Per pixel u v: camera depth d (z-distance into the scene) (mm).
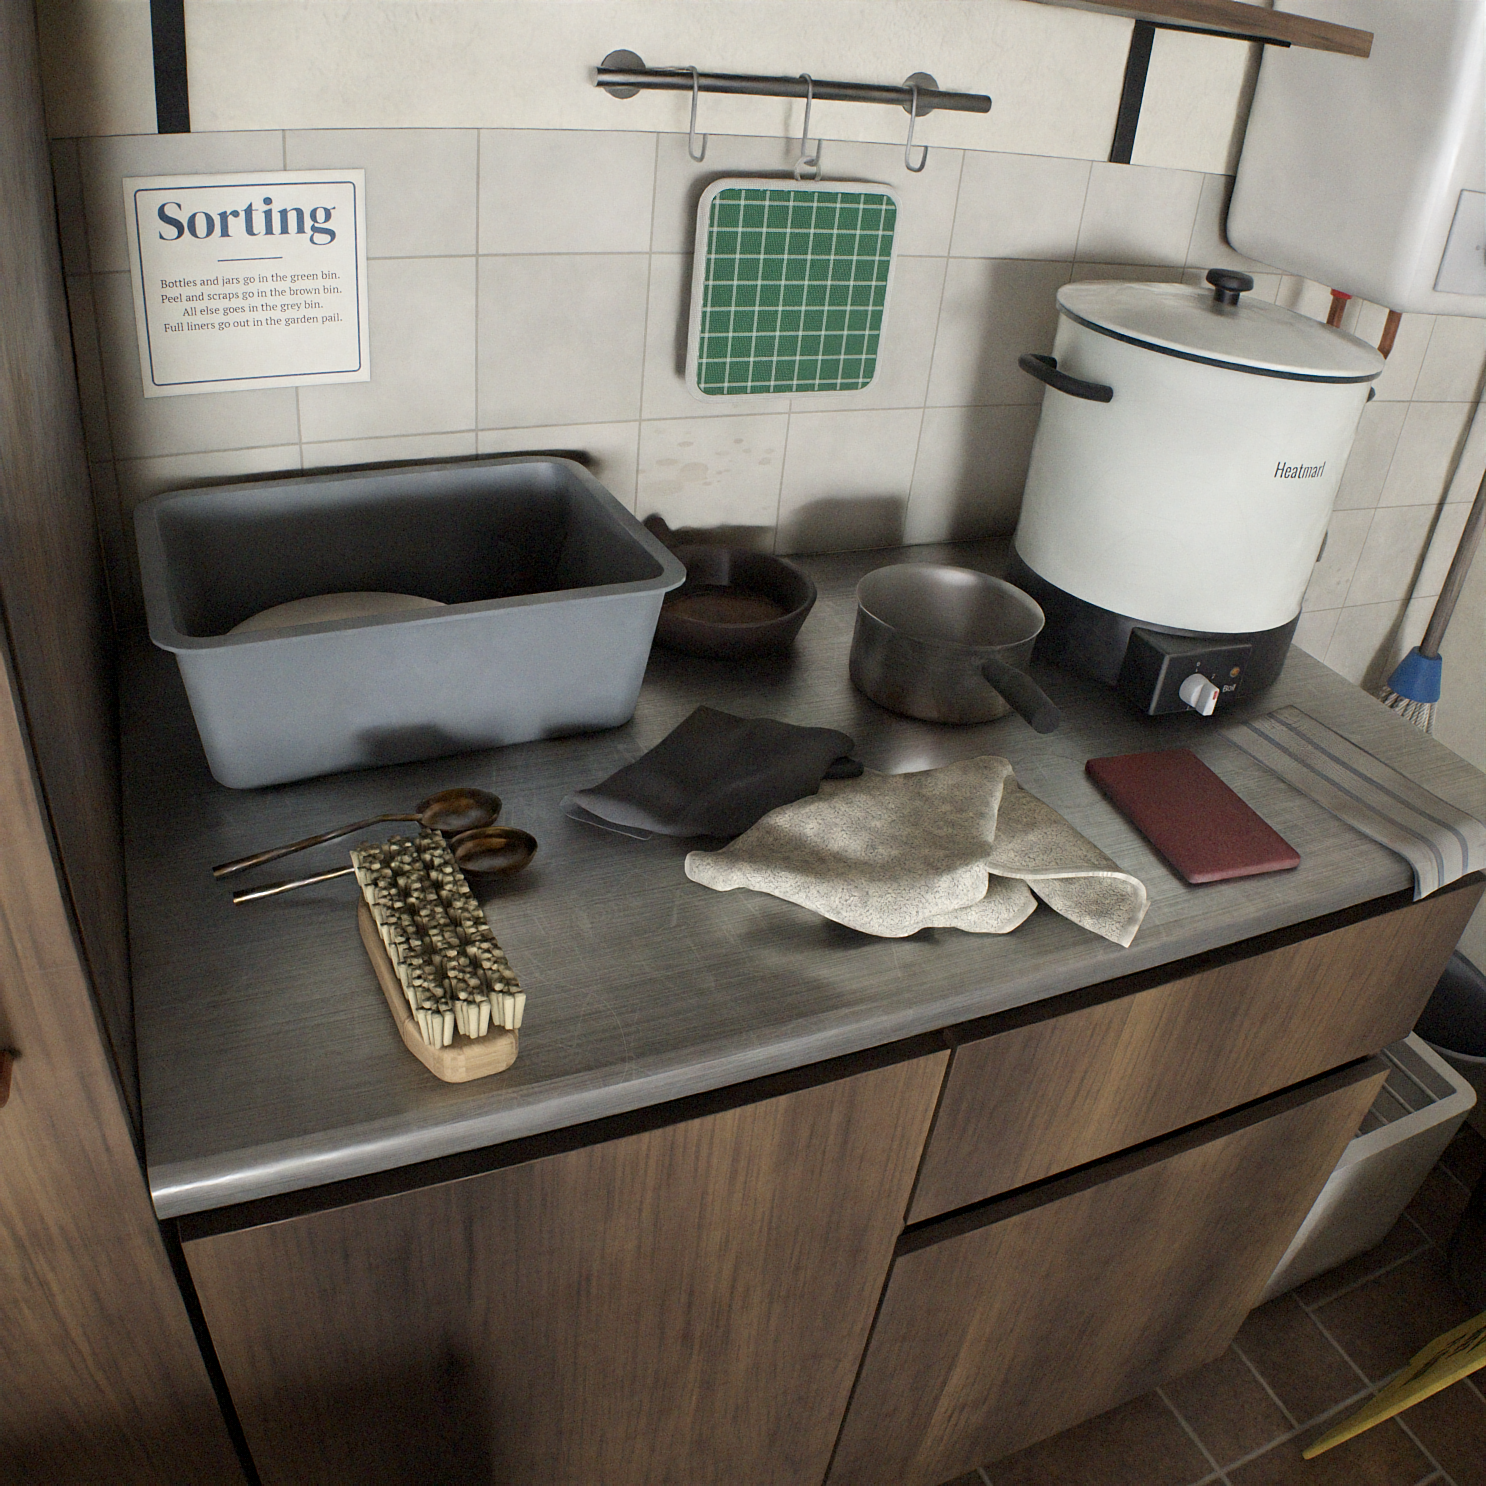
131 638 1022
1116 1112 938
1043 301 1221
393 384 1020
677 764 913
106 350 914
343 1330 716
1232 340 923
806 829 808
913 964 760
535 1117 650
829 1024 713
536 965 733
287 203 909
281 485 988
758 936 771
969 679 980
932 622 1116
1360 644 1733
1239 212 1208
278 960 716
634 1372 869
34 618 519
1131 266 1239
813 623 1141
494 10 902
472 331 1022
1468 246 1036
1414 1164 1514
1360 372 921
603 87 917
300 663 805
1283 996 950
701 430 1154
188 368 945
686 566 1164
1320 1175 1198
